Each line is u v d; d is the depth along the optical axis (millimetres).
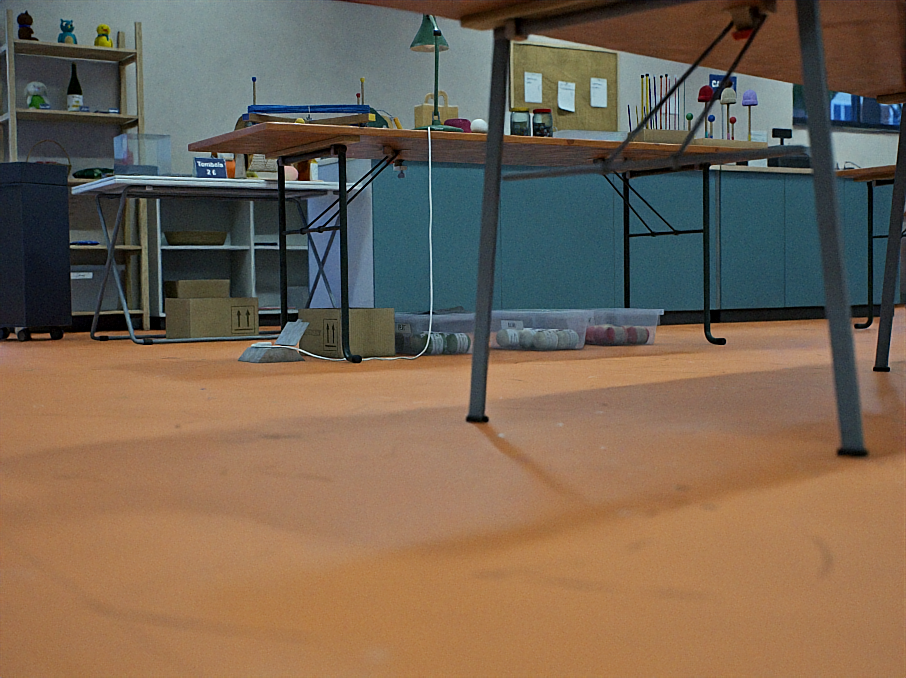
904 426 2209
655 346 4947
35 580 1144
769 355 4269
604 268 6950
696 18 2370
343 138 4141
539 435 2152
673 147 4810
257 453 1977
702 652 892
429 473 1742
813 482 1621
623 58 9859
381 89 8791
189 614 1015
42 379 3659
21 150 7578
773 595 1049
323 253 6706
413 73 8917
